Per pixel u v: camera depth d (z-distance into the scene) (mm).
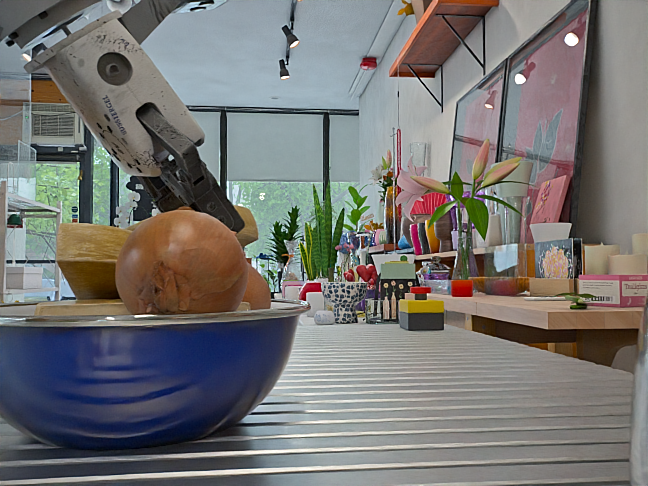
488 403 475
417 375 606
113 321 306
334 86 6435
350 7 4543
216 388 345
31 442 372
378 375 607
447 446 362
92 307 348
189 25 4861
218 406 354
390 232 4127
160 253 316
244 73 6011
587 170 2080
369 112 6203
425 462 328
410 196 1861
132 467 321
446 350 806
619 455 340
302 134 7331
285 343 391
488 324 1297
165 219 329
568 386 547
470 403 475
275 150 7285
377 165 5775
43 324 305
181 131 403
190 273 318
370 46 5316
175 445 362
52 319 305
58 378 317
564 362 694
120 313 358
